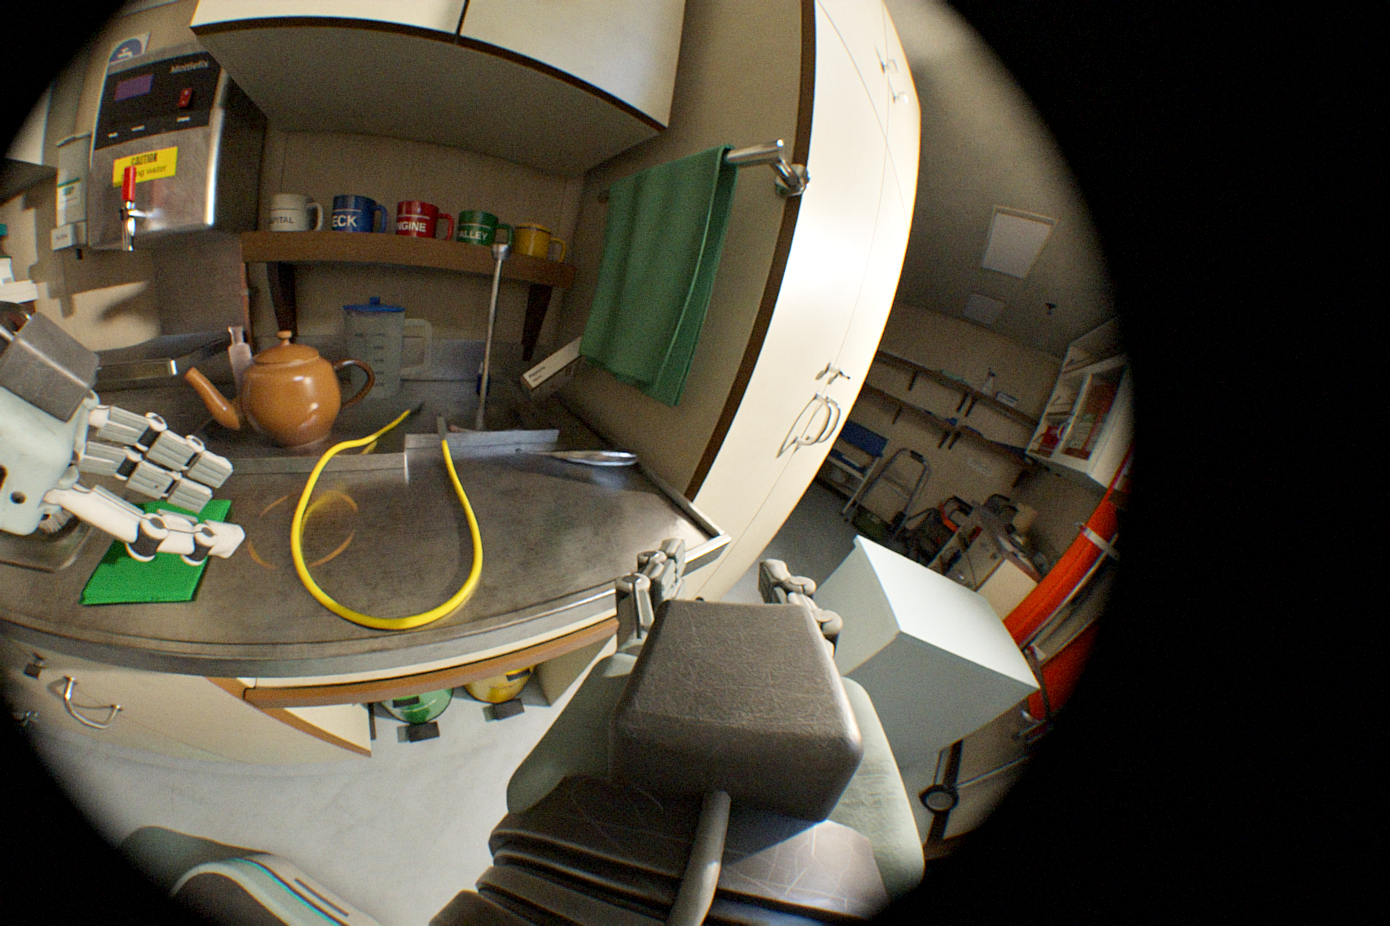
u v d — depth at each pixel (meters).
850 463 1.923
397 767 0.468
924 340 1.423
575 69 0.210
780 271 0.234
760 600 1.142
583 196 0.558
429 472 0.330
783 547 1.526
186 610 0.111
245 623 0.126
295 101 0.218
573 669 0.581
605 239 0.386
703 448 0.349
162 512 0.079
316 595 0.160
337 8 0.095
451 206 0.492
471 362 0.653
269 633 0.128
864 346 0.454
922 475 1.465
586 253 0.570
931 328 1.342
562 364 0.488
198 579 0.134
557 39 0.182
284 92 0.192
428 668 0.280
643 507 0.335
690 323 0.306
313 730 0.268
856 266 0.292
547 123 0.327
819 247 0.234
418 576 0.204
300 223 0.344
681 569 0.136
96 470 0.065
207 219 0.230
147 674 0.100
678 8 0.168
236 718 0.175
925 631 0.295
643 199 0.294
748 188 0.240
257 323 0.443
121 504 0.058
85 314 0.219
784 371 0.314
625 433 0.494
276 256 0.323
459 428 0.423
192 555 0.090
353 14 0.106
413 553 0.223
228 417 0.253
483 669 0.278
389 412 0.455
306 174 0.353
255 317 0.436
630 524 0.303
